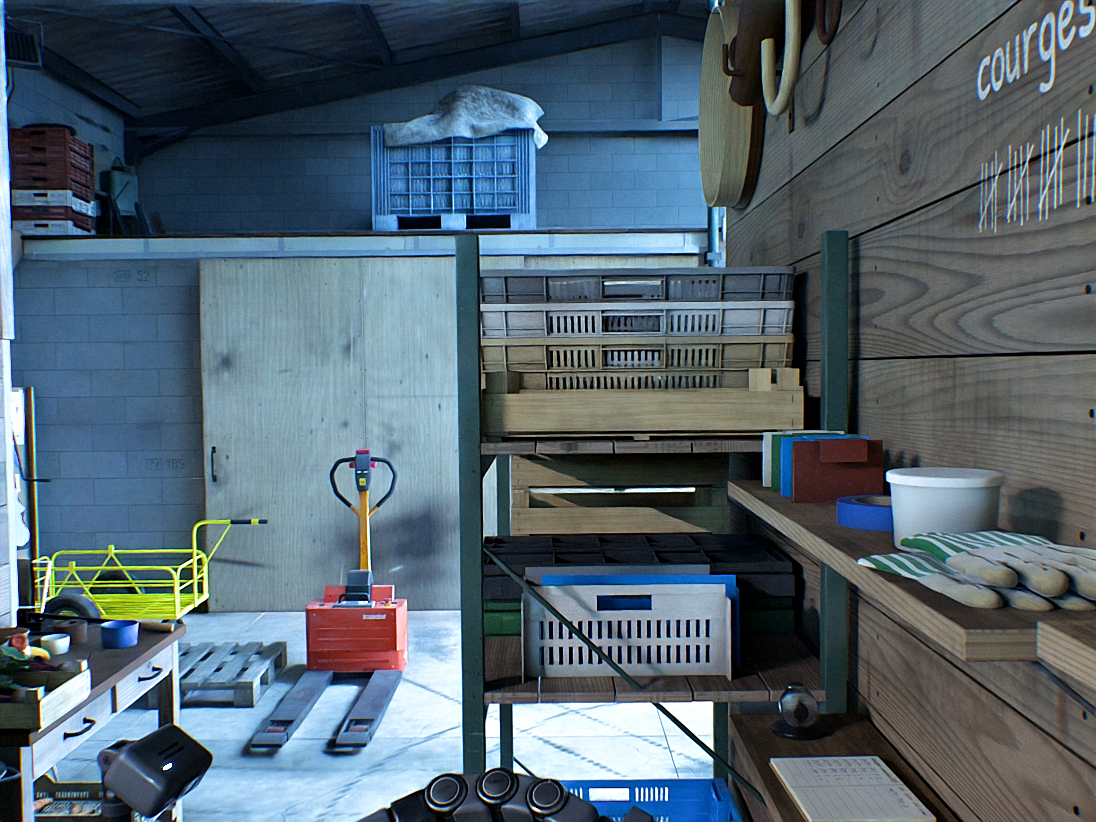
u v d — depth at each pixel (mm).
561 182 12329
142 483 7973
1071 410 992
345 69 12284
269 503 7872
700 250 7871
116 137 11969
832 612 1676
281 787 4621
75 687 2996
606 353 2003
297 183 12348
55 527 7992
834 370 1658
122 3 7815
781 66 2212
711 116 2809
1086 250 964
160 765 1129
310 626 6113
